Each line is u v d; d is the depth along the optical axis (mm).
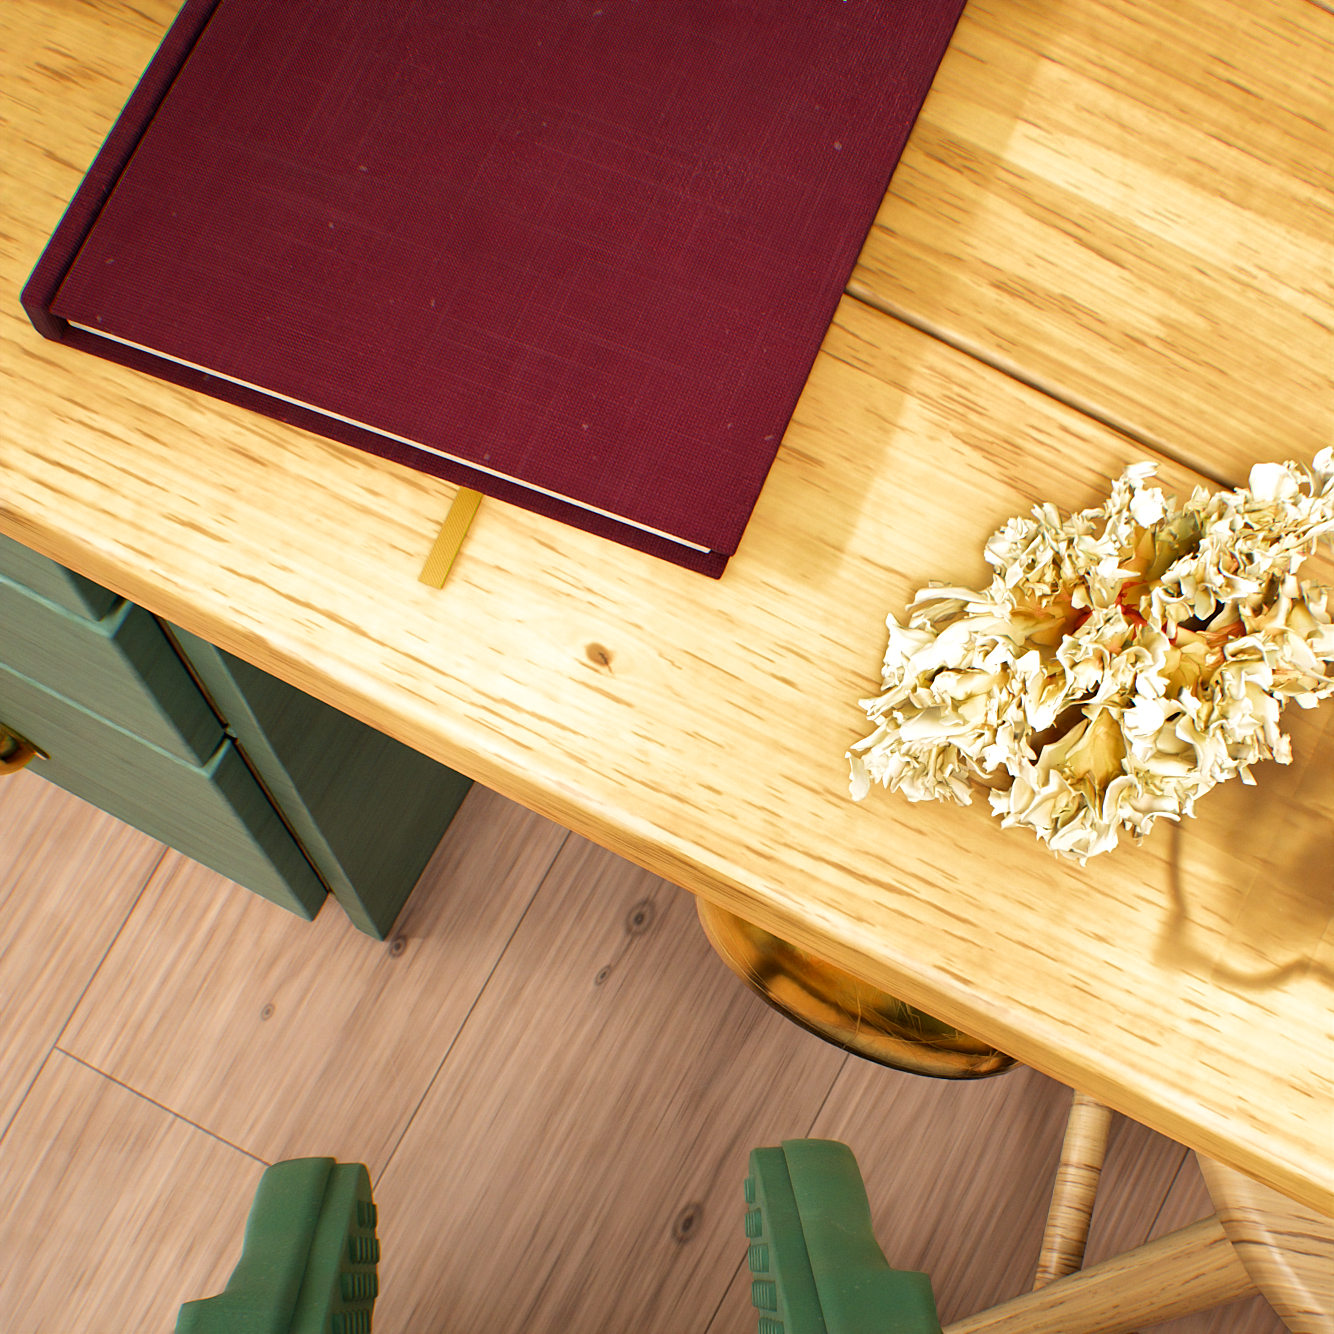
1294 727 430
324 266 410
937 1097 1154
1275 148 460
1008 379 440
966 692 391
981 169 450
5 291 419
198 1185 1097
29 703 820
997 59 457
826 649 422
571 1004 1141
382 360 407
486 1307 1102
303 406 418
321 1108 1114
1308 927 421
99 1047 1106
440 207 415
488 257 414
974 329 441
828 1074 1150
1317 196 459
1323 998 419
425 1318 1097
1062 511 435
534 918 1149
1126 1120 1163
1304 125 463
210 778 772
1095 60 460
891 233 444
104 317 402
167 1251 1088
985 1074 481
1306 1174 412
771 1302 199
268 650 415
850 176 427
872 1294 192
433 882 1147
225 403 419
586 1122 1129
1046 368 441
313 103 417
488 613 416
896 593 426
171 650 665
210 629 423
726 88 429
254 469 417
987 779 420
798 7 435
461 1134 1120
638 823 411
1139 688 369
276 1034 1119
